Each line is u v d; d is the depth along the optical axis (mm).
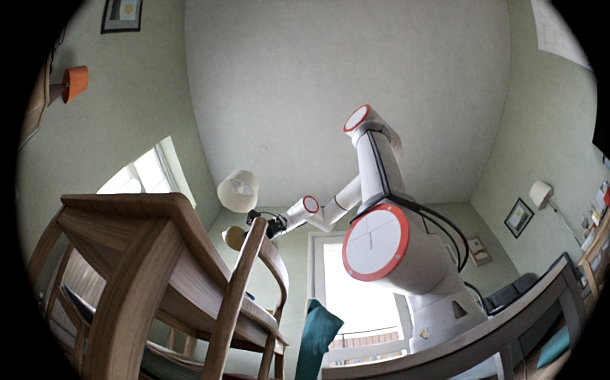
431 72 1575
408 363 111
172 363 269
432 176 2437
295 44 1468
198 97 1715
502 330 87
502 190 1923
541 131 1033
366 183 343
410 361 112
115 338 65
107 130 674
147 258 163
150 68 943
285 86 1739
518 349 286
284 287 506
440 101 1776
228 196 1482
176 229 234
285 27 1347
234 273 314
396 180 315
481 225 2245
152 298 153
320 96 1816
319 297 1604
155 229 201
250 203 1518
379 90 1762
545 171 1061
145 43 748
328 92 1790
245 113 1893
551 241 893
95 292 418
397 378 102
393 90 1752
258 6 1166
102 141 644
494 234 2048
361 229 266
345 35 1410
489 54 1241
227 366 963
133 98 864
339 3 1183
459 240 2063
